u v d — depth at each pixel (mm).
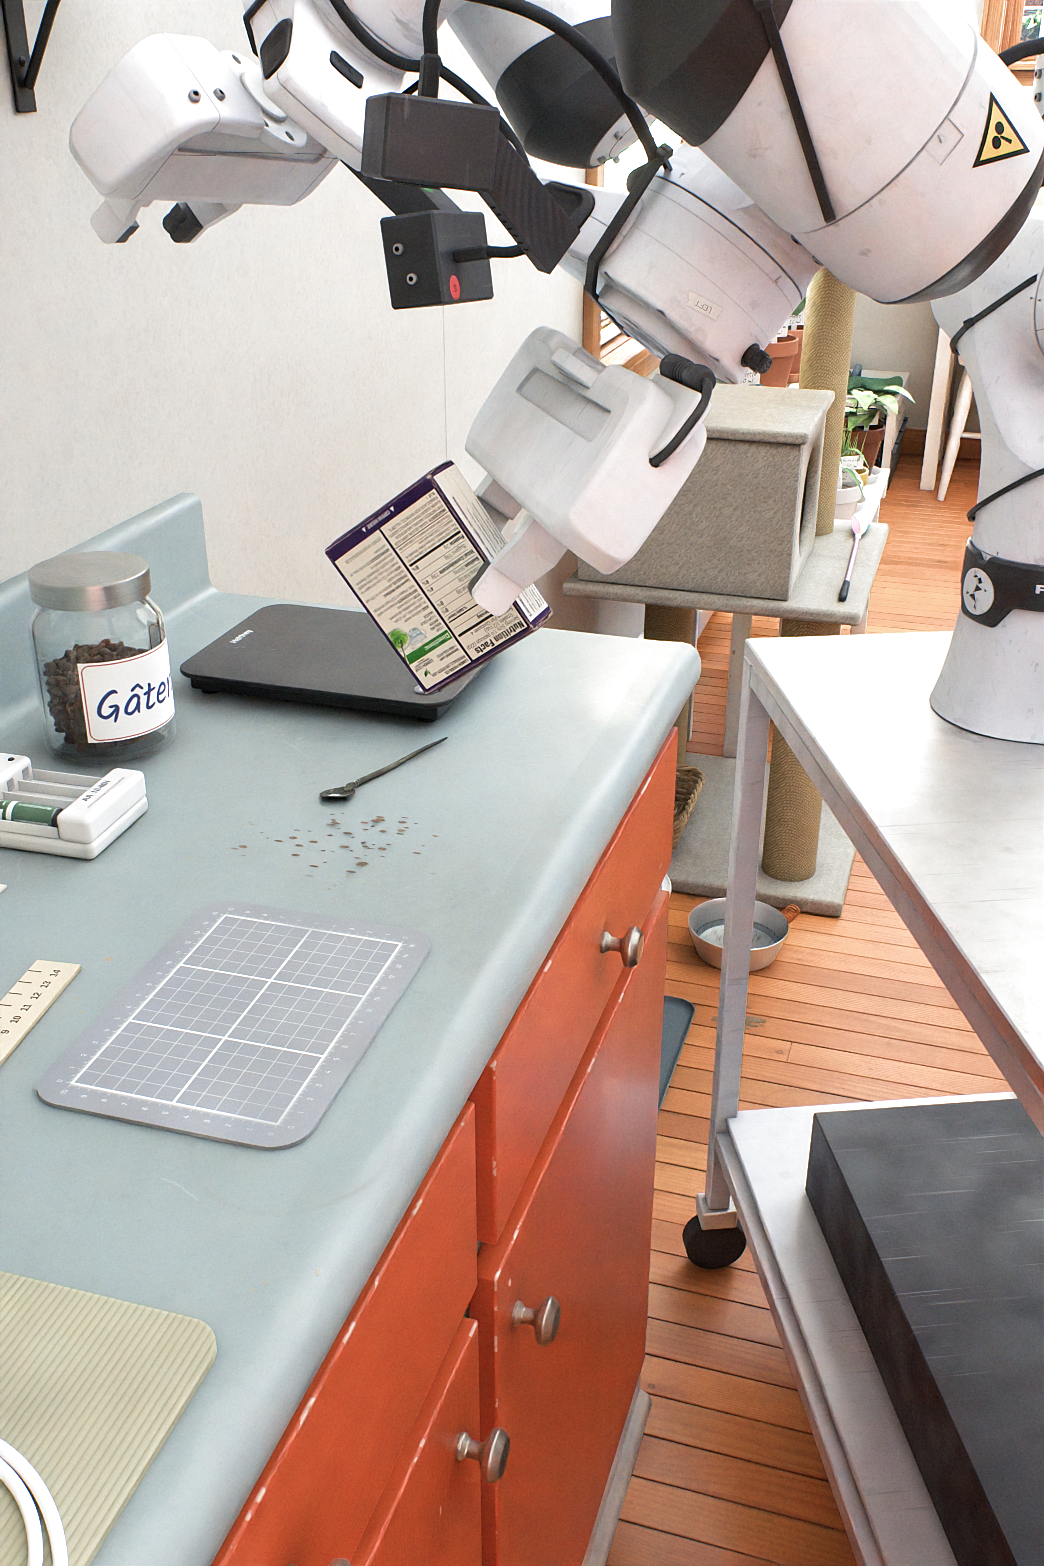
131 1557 452
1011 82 547
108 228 821
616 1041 1092
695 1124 1932
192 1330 528
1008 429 1109
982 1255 1282
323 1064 670
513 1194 849
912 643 1370
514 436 699
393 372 1642
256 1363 519
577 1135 1001
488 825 885
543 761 966
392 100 578
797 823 2395
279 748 982
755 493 2159
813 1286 1384
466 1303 781
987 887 967
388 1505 707
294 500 1447
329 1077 662
